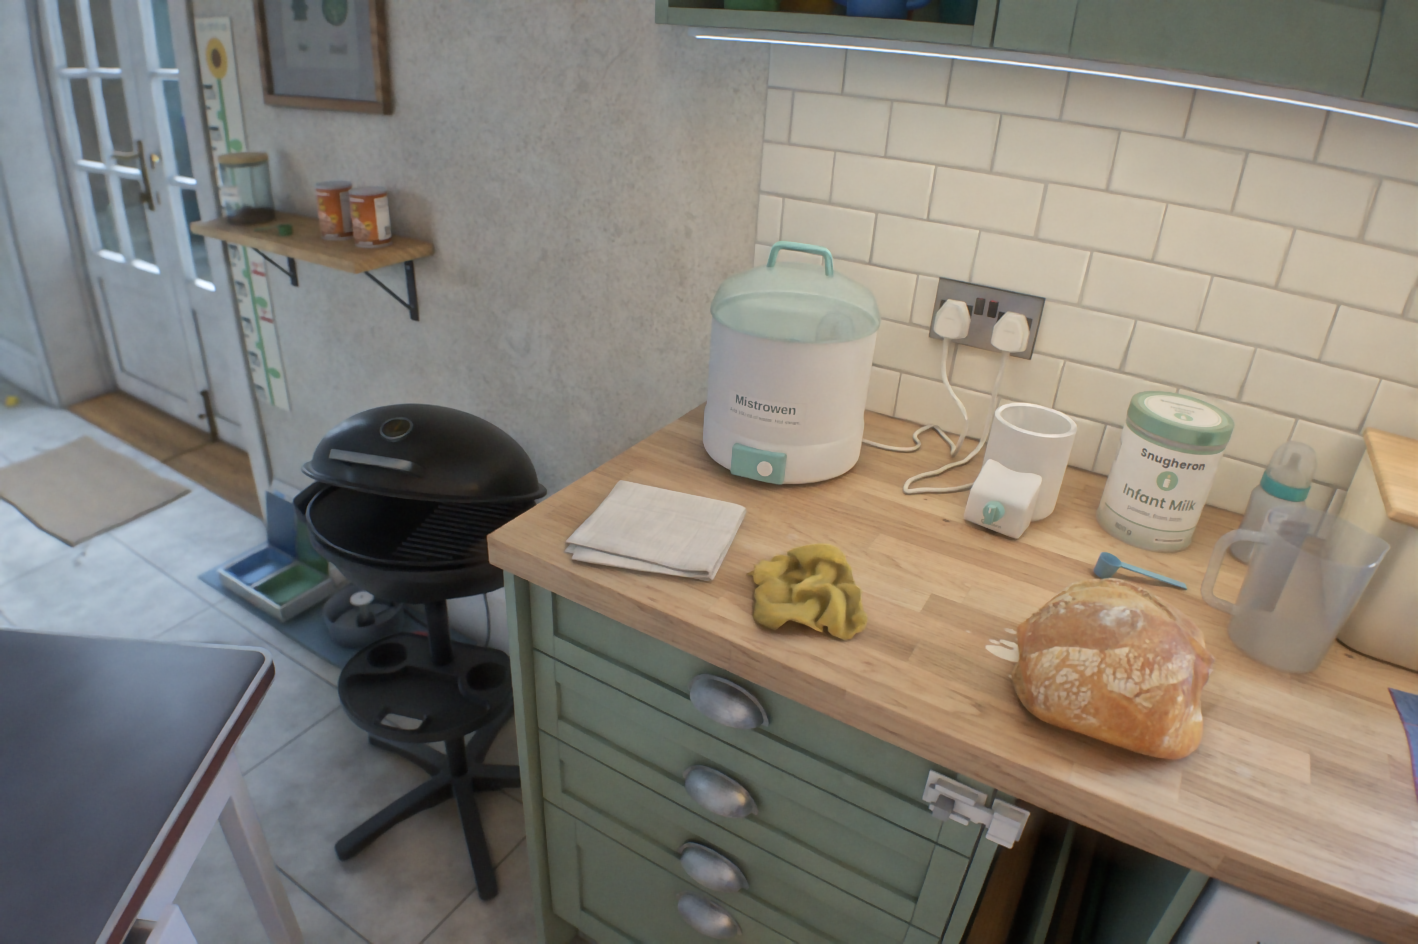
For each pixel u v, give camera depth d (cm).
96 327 323.6
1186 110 95.0
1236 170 94.7
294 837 159.5
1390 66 59.4
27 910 65.9
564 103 141.0
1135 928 82.8
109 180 279.9
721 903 107.8
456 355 180.4
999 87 105.1
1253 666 81.9
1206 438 93.0
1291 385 100.4
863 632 84.2
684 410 153.5
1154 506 98.4
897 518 104.5
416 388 192.1
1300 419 101.4
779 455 105.8
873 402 132.3
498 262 163.3
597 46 133.4
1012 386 119.7
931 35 77.4
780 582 86.8
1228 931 67.8
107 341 327.4
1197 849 63.8
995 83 105.1
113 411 320.9
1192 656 70.4
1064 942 105.6
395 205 172.3
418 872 155.3
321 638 212.1
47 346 309.5
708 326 143.6
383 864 156.1
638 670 98.9
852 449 111.0
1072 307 111.3
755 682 82.5
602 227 147.1
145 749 84.1
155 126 249.9
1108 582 78.8
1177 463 95.2
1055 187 106.4
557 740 112.5
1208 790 67.3
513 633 104.4
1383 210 87.8
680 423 125.7
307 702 192.3
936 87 109.1
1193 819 64.6
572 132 142.5
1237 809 65.5
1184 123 95.7
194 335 284.5
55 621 209.0
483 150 154.2
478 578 132.1
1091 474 118.2
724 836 101.6
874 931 95.5
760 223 130.4
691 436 122.0
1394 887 58.1
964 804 78.3
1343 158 88.1
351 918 145.4
